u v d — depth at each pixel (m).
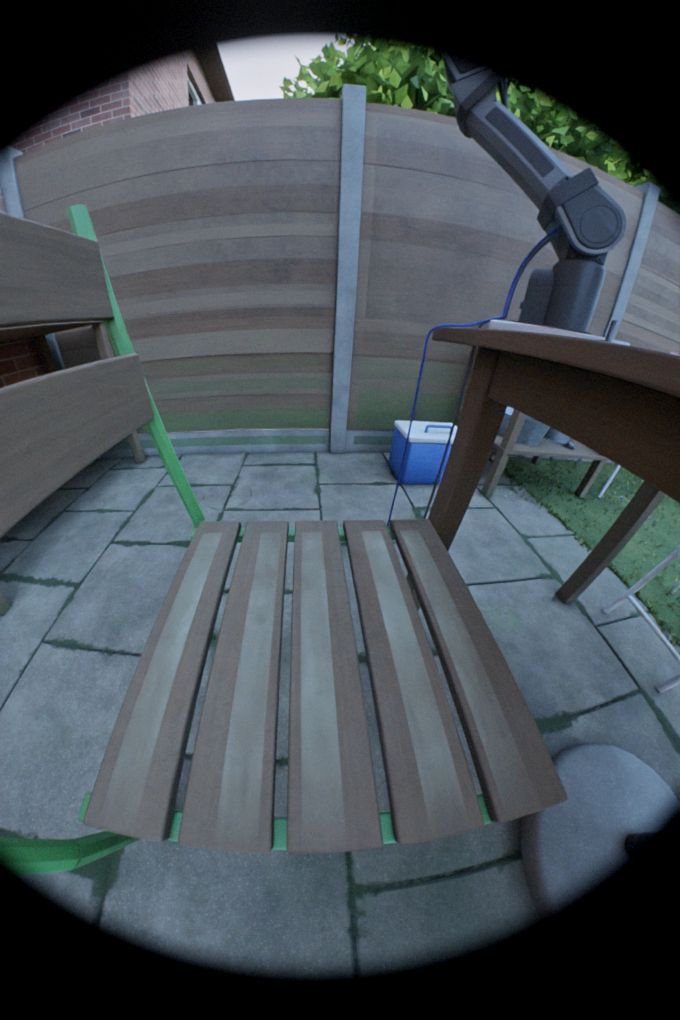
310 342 1.296
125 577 0.844
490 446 0.399
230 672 0.218
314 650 0.237
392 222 0.961
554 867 0.244
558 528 1.079
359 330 1.265
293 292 1.151
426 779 0.151
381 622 0.261
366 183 0.864
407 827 0.128
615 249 0.906
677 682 0.433
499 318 0.317
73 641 0.635
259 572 0.314
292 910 0.260
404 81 0.790
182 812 0.132
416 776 0.153
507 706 0.186
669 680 0.454
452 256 1.038
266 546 0.351
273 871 0.308
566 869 0.235
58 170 0.694
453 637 0.244
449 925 0.227
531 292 0.264
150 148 0.716
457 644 0.237
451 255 1.036
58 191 0.749
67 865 0.095
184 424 1.538
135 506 1.191
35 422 0.147
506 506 1.223
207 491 1.302
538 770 0.143
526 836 0.307
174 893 0.263
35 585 0.780
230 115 0.673
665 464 0.136
